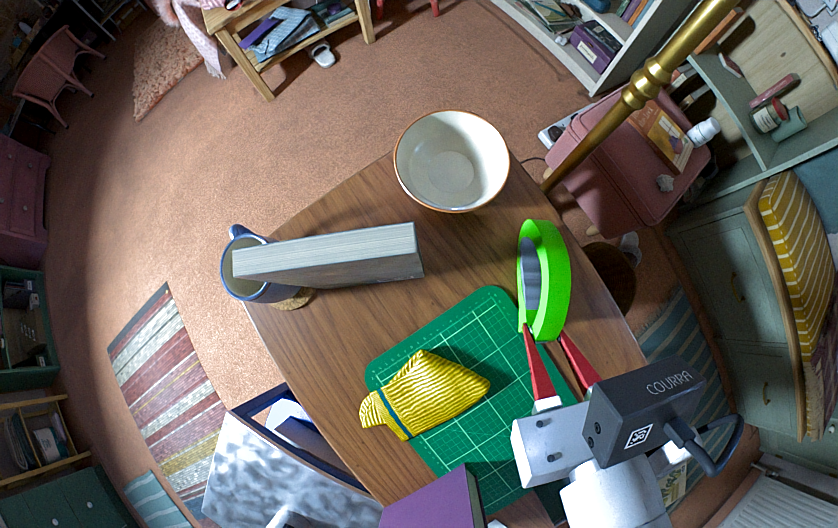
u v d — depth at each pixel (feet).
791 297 1.504
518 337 1.227
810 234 1.414
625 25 2.331
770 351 1.884
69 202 3.132
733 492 2.446
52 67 1.962
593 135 1.329
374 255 0.604
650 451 0.597
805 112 1.242
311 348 1.225
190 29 2.261
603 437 0.416
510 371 1.207
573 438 0.626
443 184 1.302
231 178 3.126
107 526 1.594
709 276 2.567
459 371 1.160
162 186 3.126
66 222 3.073
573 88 3.316
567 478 0.935
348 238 0.609
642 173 1.891
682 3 1.688
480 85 3.293
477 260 1.281
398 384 1.173
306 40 2.920
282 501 1.473
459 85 3.290
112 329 2.830
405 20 3.468
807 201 1.474
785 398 1.672
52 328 2.764
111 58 3.704
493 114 3.233
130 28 3.860
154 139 3.245
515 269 1.276
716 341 2.793
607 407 0.410
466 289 1.264
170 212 3.072
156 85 3.328
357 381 1.208
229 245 0.954
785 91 1.372
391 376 1.203
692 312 2.885
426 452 1.155
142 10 3.910
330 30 2.942
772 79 1.455
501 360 1.214
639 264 3.001
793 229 1.435
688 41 0.580
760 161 1.657
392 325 1.242
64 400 2.560
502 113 3.237
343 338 1.233
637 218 2.045
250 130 3.216
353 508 1.483
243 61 2.465
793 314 1.563
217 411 2.726
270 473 1.505
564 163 1.711
